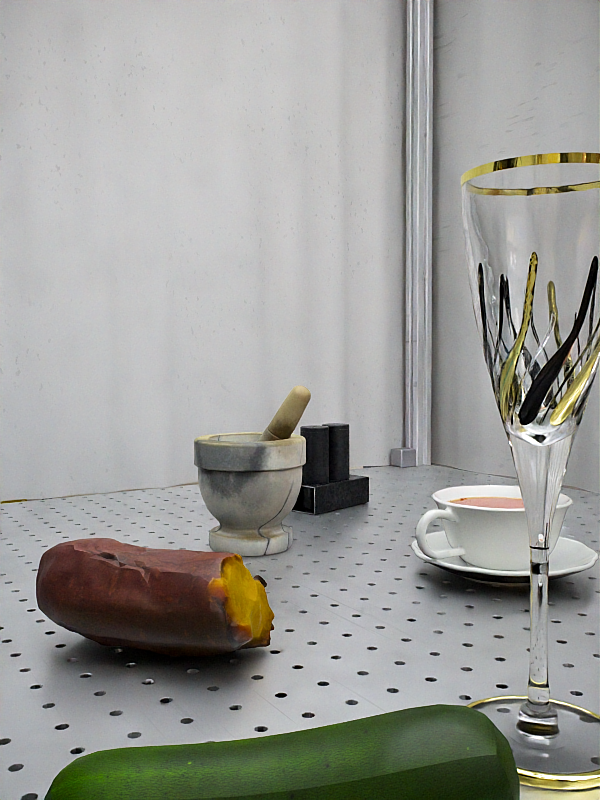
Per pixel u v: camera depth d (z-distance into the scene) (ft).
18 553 2.204
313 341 3.756
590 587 1.850
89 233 3.128
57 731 1.147
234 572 1.419
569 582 1.895
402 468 3.863
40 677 1.342
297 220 3.653
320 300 3.776
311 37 3.674
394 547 2.247
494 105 3.570
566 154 0.953
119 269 3.223
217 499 2.145
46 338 3.049
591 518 2.642
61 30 3.059
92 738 1.125
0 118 2.961
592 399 3.151
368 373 3.930
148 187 3.246
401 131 3.965
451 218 3.880
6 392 3.027
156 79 3.253
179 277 3.377
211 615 1.331
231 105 3.429
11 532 2.474
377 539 2.347
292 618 1.637
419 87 3.839
